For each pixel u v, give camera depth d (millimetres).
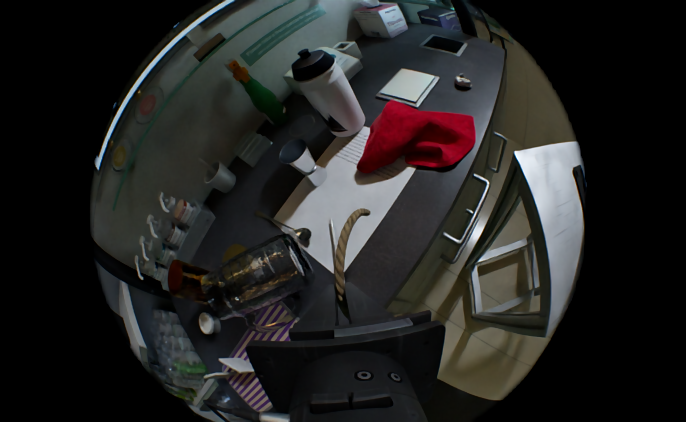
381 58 503
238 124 513
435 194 321
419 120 316
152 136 343
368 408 55
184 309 437
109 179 265
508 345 741
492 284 946
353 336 105
